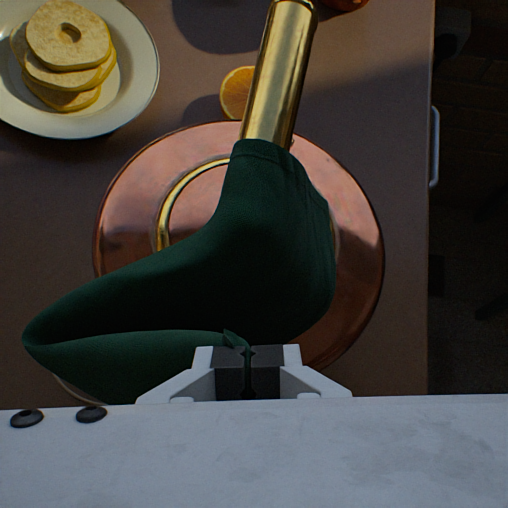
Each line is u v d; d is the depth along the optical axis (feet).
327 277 1.064
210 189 1.225
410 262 1.850
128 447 0.349
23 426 0.369
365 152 1.937
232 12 2.002
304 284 0.985
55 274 1.654
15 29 1.752
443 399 0.403
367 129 1.964
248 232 0.761
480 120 4.115
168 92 1.878
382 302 1.795
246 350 0.555
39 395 1.557
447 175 4.807
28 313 1.612
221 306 0.932
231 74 1.815
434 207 5.300
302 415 0.380
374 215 1.363
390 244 1.856
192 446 0.349
